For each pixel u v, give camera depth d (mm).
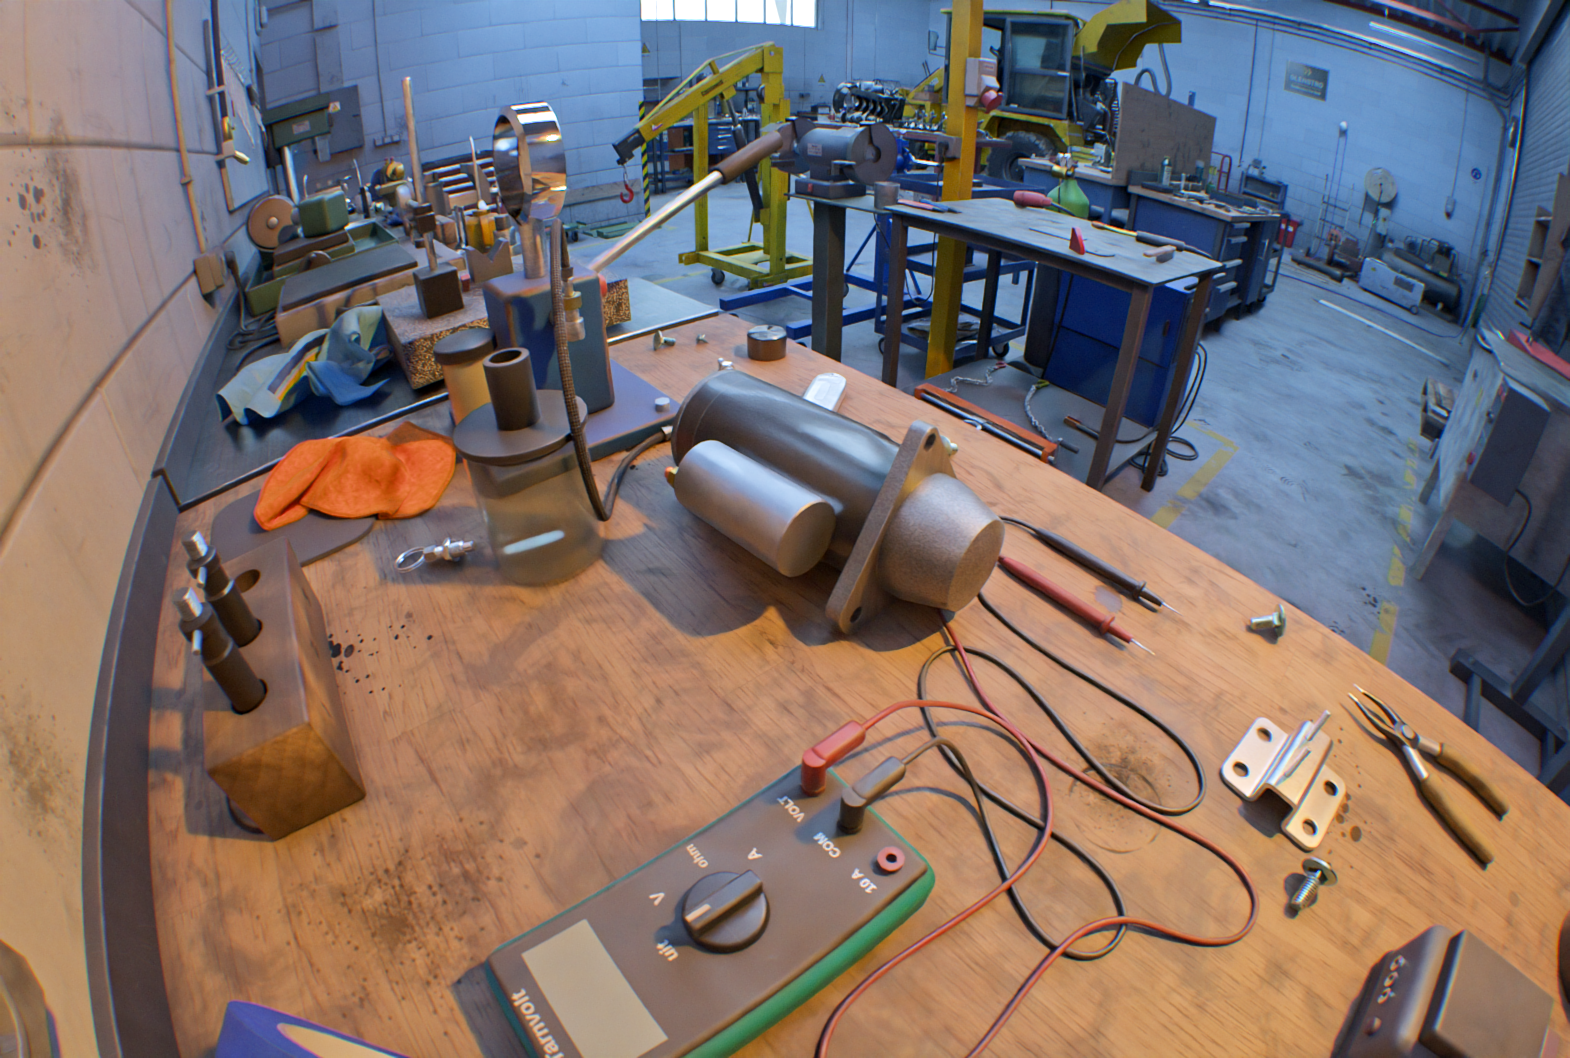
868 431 407
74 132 296
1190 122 3625
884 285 3406
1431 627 1515
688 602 417
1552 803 213
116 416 407
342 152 3894
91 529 315
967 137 2007
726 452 400
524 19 4223
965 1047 203
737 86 9700
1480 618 1517
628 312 823
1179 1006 202
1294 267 6480
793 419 420
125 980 140
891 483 362
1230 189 8561
